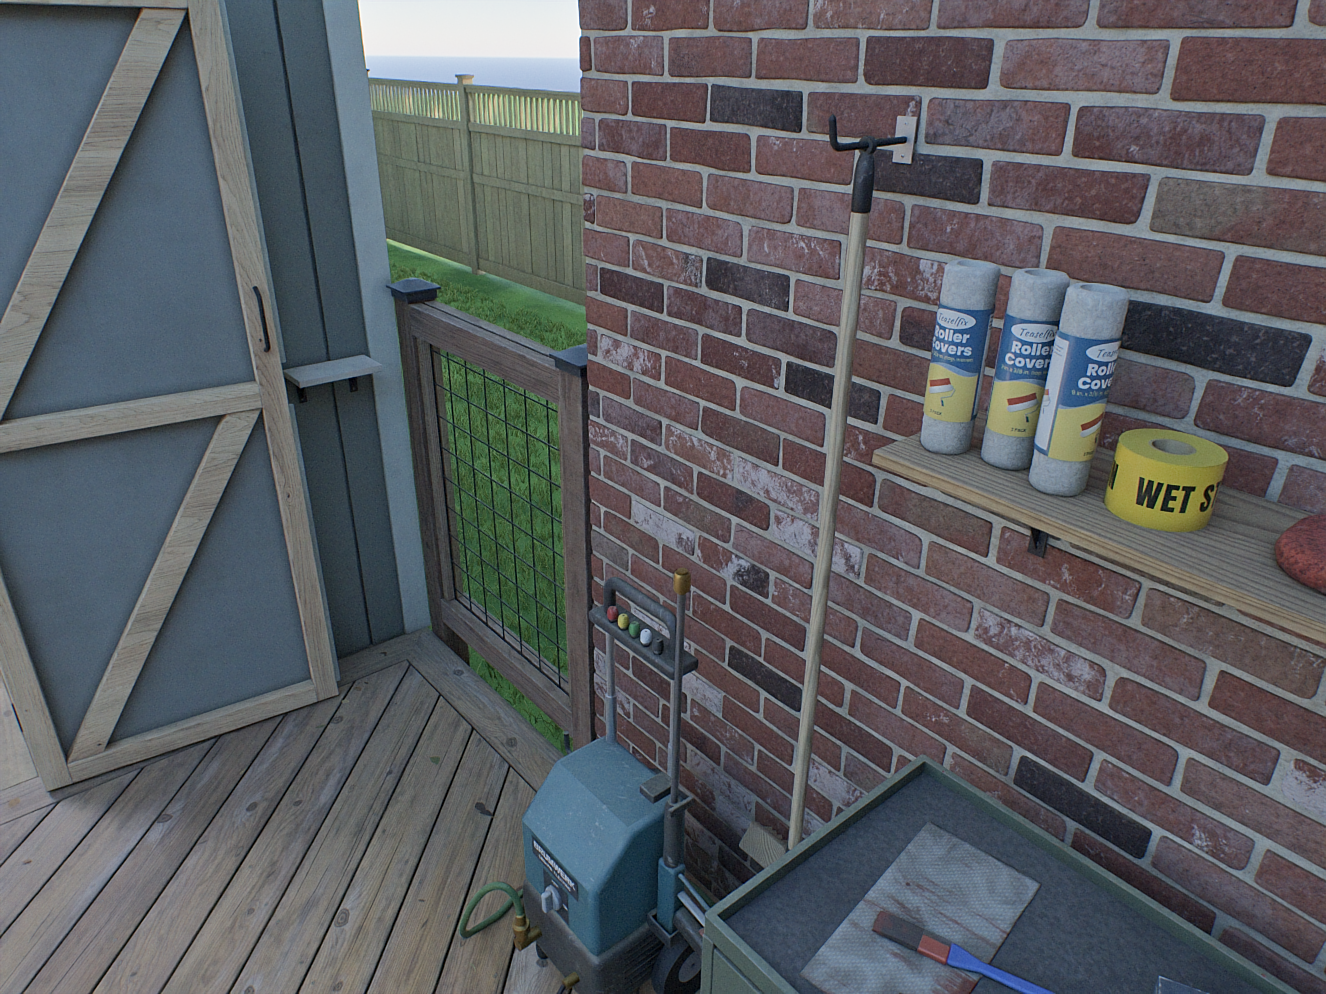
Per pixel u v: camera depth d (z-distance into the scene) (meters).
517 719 2.780
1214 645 1.133
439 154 10.044
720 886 2.184
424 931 2.111
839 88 1.334
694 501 1.860
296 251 2.512
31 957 2.038
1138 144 1.045
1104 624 1.238
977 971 1.076
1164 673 1.192
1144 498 0.963
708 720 2.031
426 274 9.875
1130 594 1.199
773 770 1.898
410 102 10.231
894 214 1.317
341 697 2.862
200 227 2.206
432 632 3.186
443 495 2.895
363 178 2.548
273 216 2.443
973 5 1.146
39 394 2.151
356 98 2.464
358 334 2.706
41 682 2.391
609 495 2.090
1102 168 1.086
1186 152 1.011
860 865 1.223
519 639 2.860
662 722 2.182
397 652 3.078
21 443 2.135
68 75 1.965
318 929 2.112
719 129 1.535
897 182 1.297
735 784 2.021
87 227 2.056
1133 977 1.080
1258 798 1.143
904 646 1.532
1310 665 1.056
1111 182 1.079
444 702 2.847
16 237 2.018
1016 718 1.393
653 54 1.601
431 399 2.752
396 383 2.823
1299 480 1.013
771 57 1.406
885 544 1.498
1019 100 1.137
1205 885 1.229
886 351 1.393
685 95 1.569
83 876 2.237
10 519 2.214
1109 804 1.313
